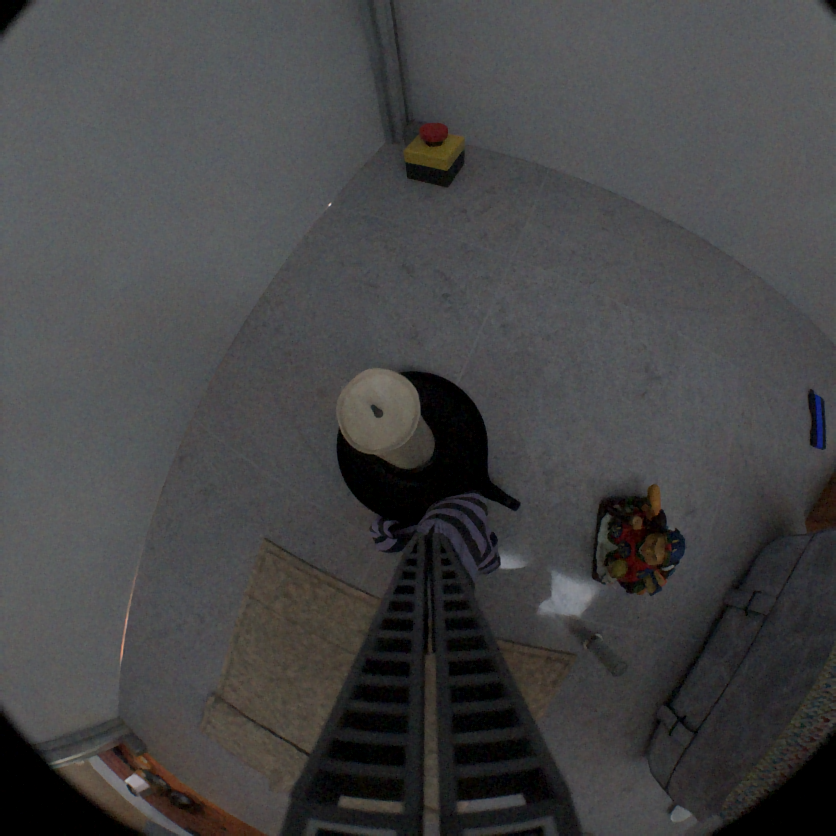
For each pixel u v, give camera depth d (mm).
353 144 422
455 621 77
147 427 284
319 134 350
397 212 430
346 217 435
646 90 251
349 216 435
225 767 172
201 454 338
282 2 171
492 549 237
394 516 271
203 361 344
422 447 226
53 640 114
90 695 132
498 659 59
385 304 382
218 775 159
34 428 142
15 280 100
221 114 214
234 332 379
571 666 233
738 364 325
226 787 147
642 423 316
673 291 365
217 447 339
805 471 259
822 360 307
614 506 276
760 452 284
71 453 186
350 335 372
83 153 114
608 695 214
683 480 290
